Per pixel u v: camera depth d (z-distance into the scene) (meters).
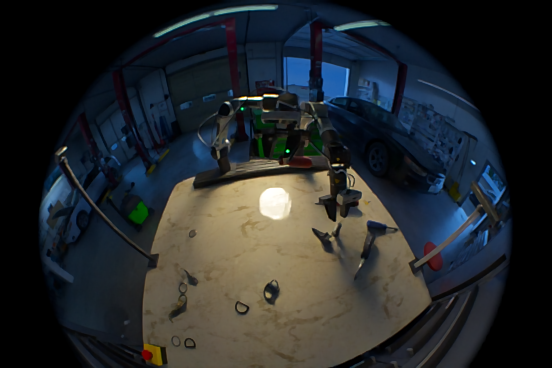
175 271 0.460
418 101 1.864
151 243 1.541
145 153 2.669
